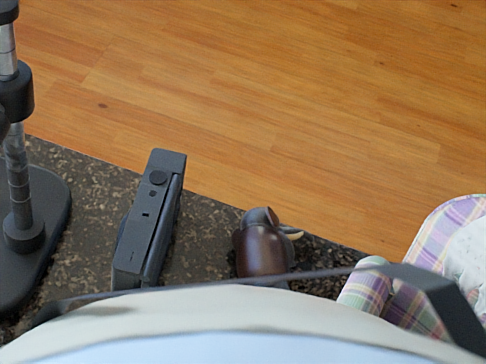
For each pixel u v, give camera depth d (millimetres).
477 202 361
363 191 1595
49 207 521
